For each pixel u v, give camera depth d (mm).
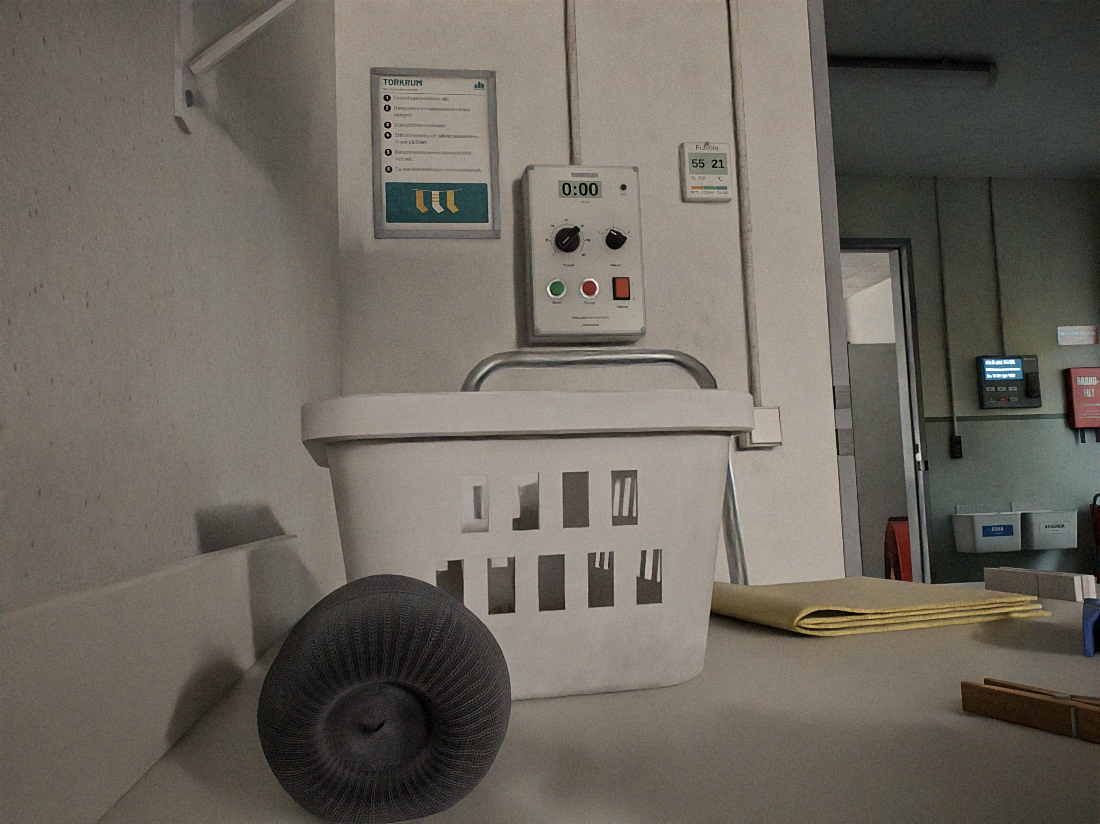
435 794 233
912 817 224
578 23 1719
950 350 4417
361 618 234
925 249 4468
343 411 348
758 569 1669
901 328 4505
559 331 1584
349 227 1622
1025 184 4580
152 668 294
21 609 201
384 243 1628
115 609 260
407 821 235
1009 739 288
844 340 1731
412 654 229
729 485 1244
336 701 227
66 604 224
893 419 6039
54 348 311
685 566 382
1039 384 4441
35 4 302
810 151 1762
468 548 361
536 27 1706
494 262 1653
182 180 495
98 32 364
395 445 354
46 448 302
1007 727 302
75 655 228
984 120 3830
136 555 396
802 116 1766
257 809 249
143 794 266
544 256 1593
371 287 1617
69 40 332
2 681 188
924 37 3096
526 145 1682
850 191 4441
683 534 381
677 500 379
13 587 274
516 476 634
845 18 2950
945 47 3173
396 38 1666
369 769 233
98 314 356
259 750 310
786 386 1710
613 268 1608
